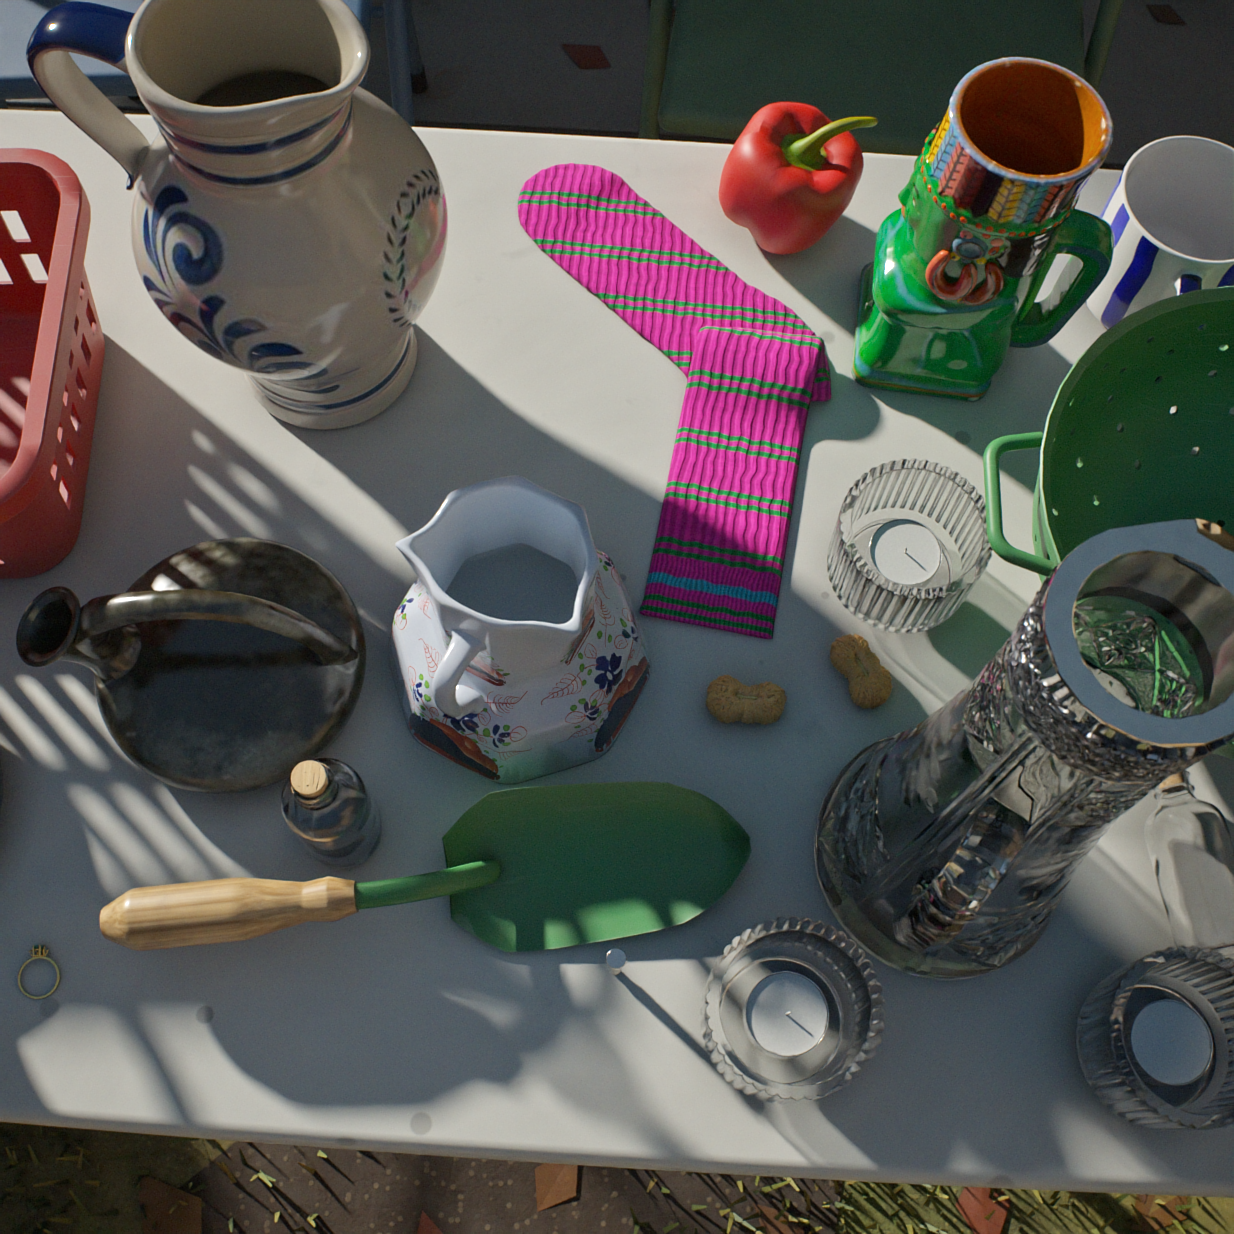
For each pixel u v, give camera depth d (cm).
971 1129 64.9
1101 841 70.4
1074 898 69.3
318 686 69.2
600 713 68.6
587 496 77.8
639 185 86.3
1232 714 41.4
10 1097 64.8
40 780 70.9
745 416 79.3
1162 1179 64.2
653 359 81.3
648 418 79.8
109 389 80.1
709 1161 64.4
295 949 67.8
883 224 76.9
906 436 79.6
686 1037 66.4
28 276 78.9
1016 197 64.8
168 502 77.3
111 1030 66.1
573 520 64.0
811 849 70.1
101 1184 131.1
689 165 87.0
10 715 72.3
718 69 129.1
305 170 61.1
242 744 67.9
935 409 80.3
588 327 82.2
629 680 70.7
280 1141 64.9
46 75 62.8
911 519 73.8
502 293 83.0
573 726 68.2
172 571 71.6
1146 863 70.0
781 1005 64.0
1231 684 43.0
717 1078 65.7
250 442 78.8
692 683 73.5
